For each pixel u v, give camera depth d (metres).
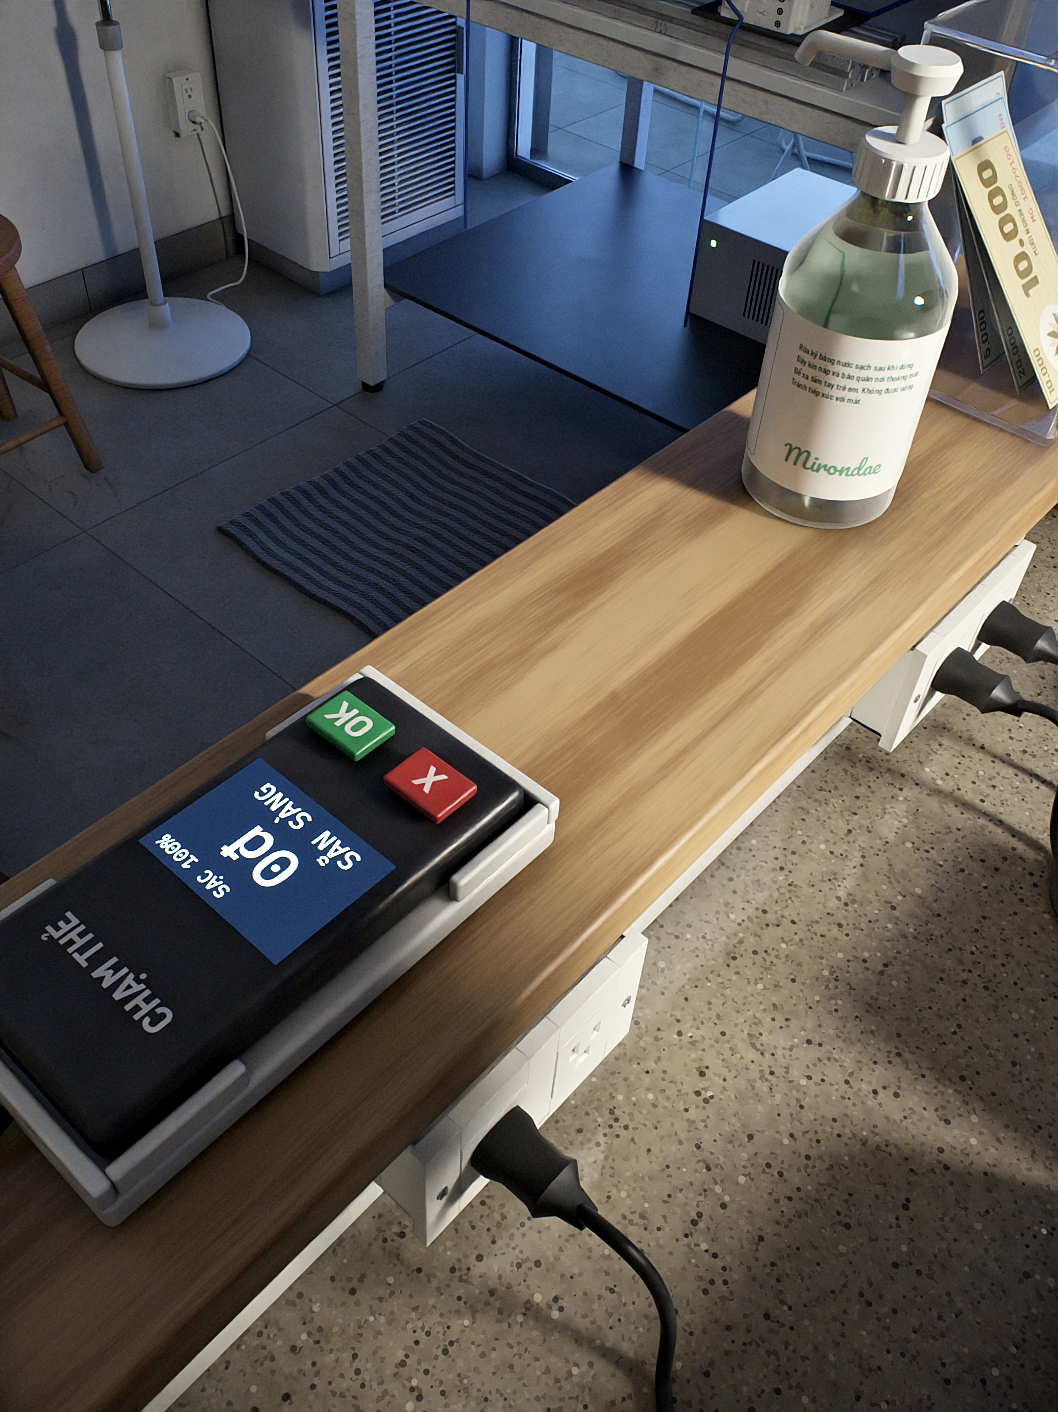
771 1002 0.575
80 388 2.526
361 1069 0.353
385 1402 0.449
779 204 2.339
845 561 0.530
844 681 0.478
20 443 2.181
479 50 3.133
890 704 0.624
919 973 0.591
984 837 0.653
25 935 0.339
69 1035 0.318
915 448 0.595
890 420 0.505
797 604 0.508
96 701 1.914
